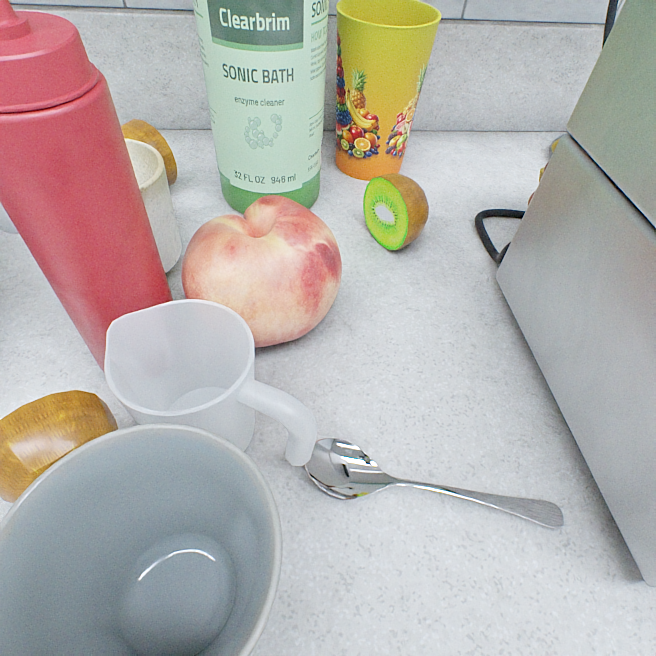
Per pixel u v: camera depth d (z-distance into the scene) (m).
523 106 0.472
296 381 0.267
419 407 0.260
